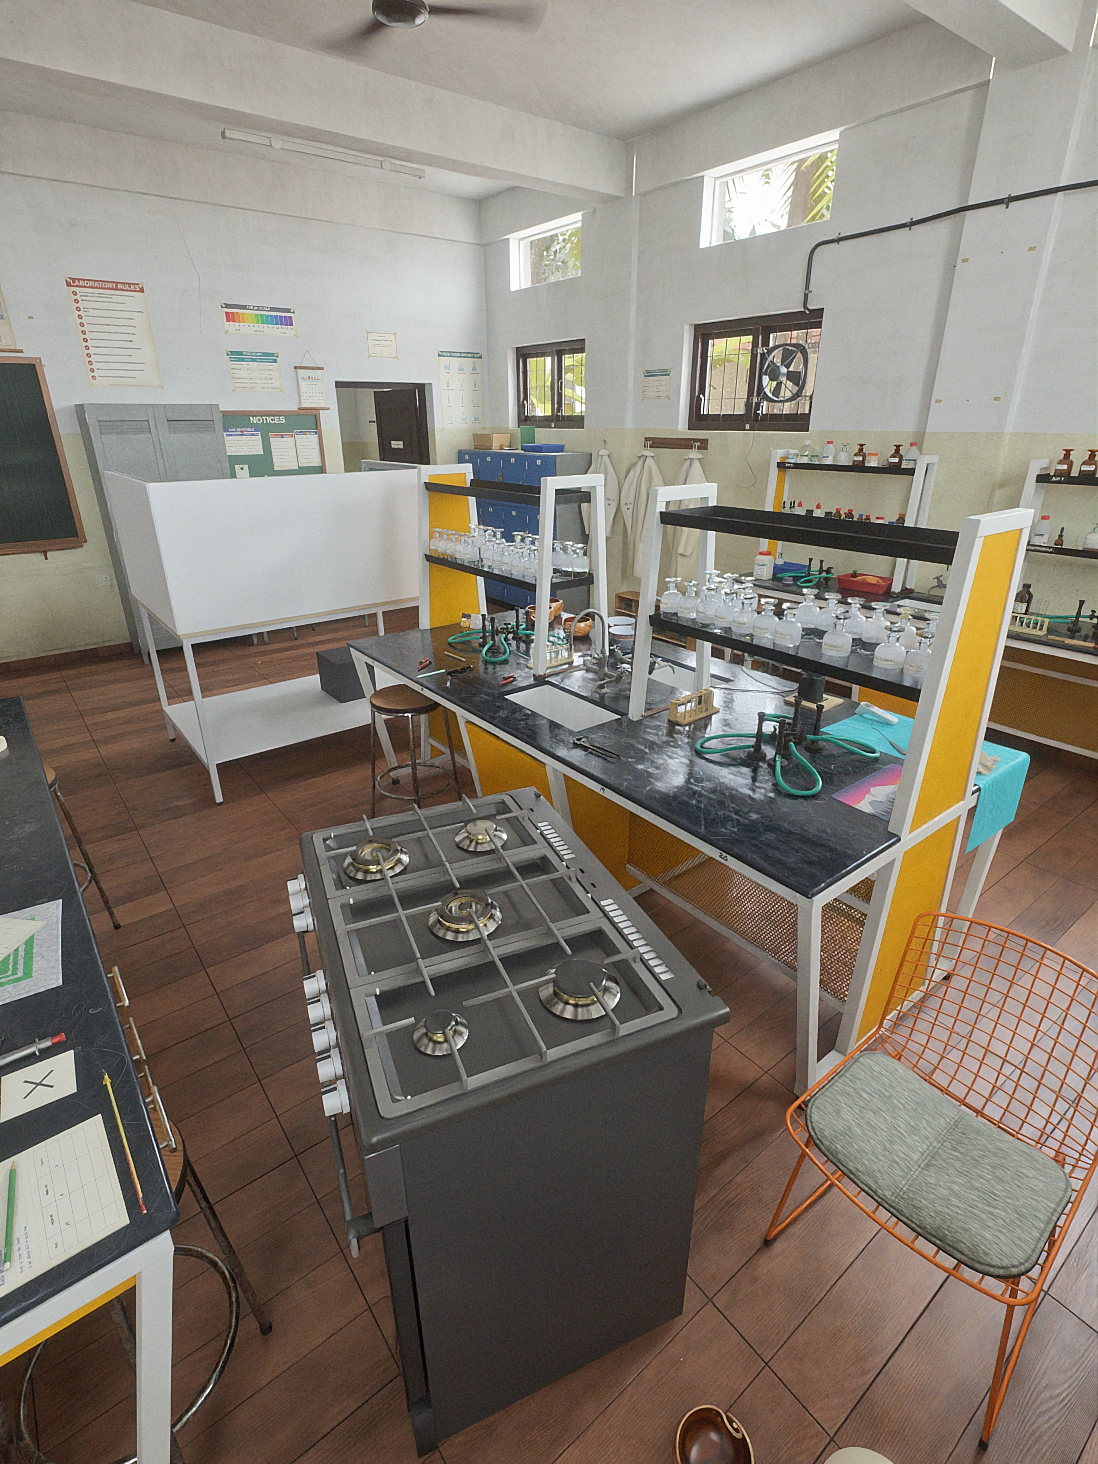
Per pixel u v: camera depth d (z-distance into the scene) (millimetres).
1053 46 3205
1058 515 3777
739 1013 2371
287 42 3832
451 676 3004
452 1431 1371
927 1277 1643
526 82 4308
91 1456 1368
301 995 2457
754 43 3874
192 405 5416
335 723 4055
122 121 4834
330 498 3514
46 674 5571
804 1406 1431
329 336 6287
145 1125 1103
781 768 2203
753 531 2055
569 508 6413
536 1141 1163
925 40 3677
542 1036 1218
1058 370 3628
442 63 4070
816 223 4386
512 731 2479
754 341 5010
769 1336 1540
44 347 5159
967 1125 1482
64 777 3965
